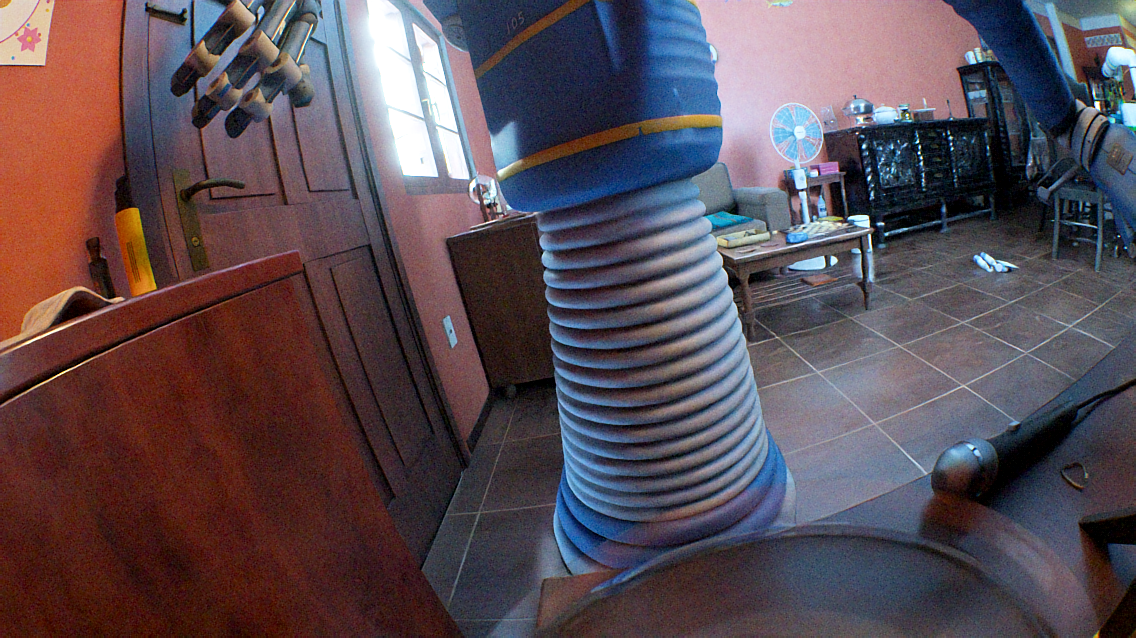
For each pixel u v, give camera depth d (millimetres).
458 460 1485
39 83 224
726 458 724
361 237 1173
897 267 2292
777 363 1670
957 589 155
